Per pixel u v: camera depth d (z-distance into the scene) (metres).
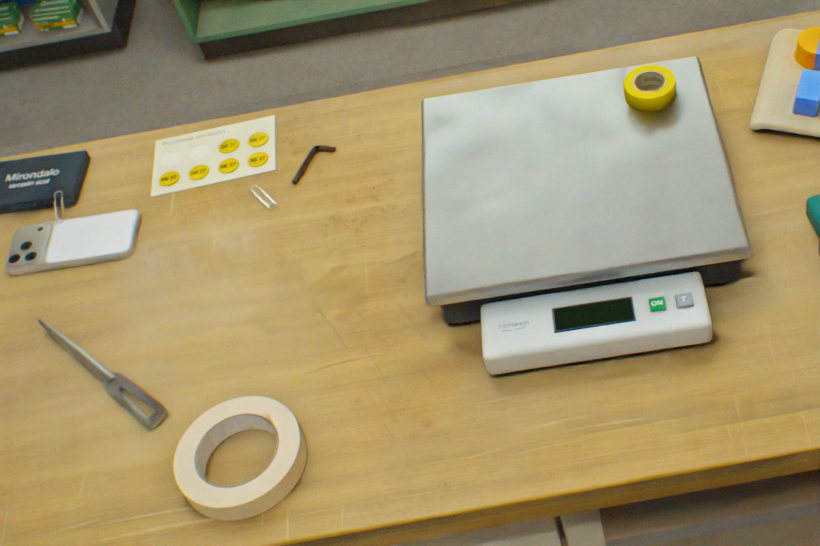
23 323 1.281
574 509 1.081
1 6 3.082
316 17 2.967
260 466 1.117
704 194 1.192
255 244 1.319
